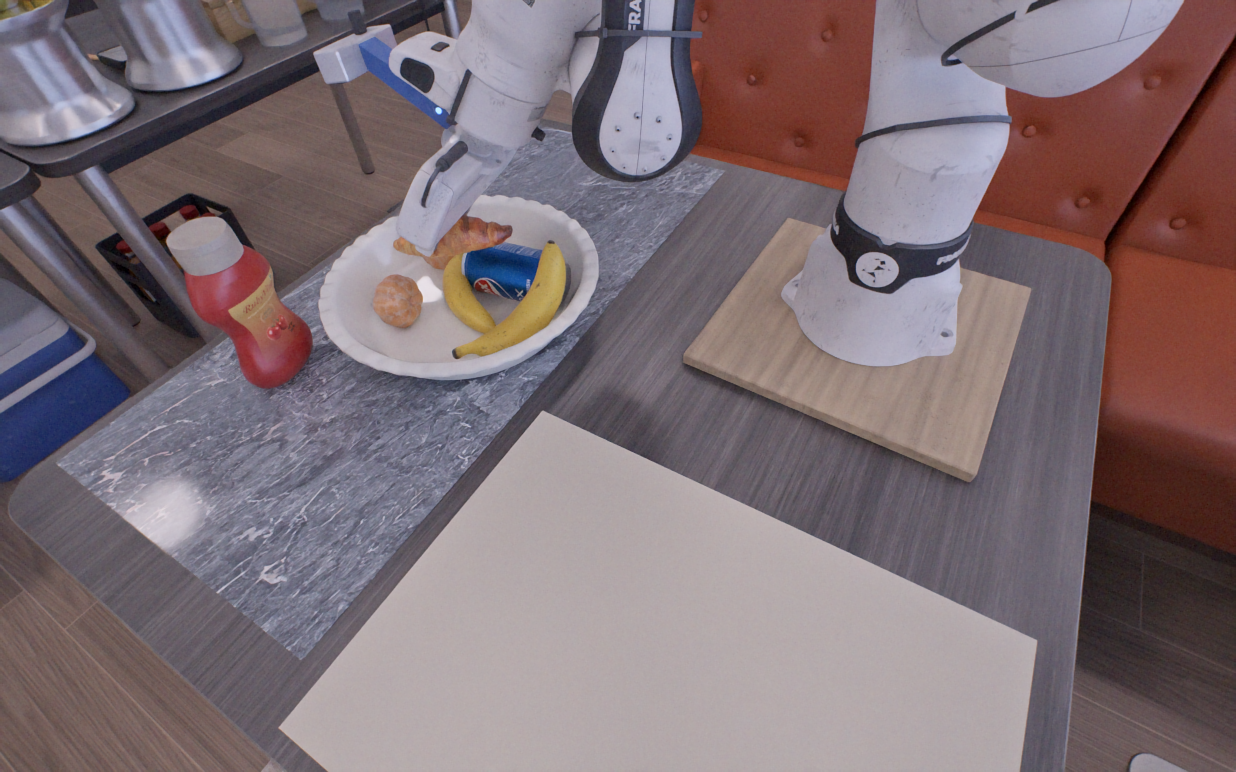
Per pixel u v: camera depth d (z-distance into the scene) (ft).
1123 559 4.065
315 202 7.580
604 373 2.110
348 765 1.353
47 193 8.067
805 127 4.664
